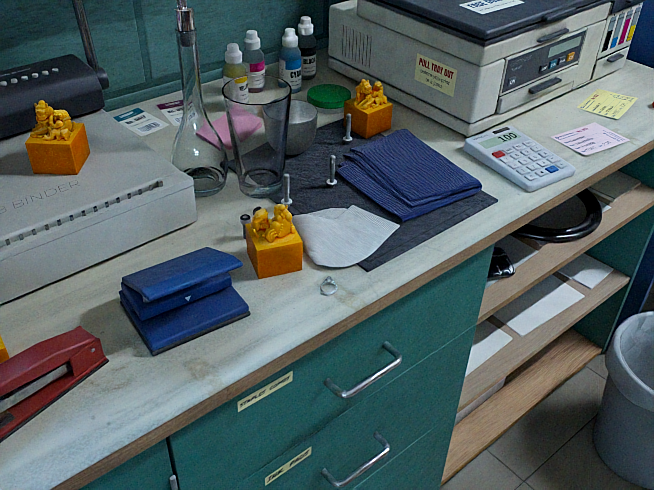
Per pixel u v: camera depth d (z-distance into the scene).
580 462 1.522
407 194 0.924
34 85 0.909
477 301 1.006
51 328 0.729
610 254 1.562
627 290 1.567
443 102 1.087
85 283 0.787
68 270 0.784
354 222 0.883
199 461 0.735
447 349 1.020
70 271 0.786
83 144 0.859
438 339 0.982
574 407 1.645
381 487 1.119
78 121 0.953
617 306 1.603
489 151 1.024
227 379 0.679
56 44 1.028
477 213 0.923
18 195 0.803
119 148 0.897
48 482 0.583
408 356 0.945
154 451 0.675
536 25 1.046
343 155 1.026
